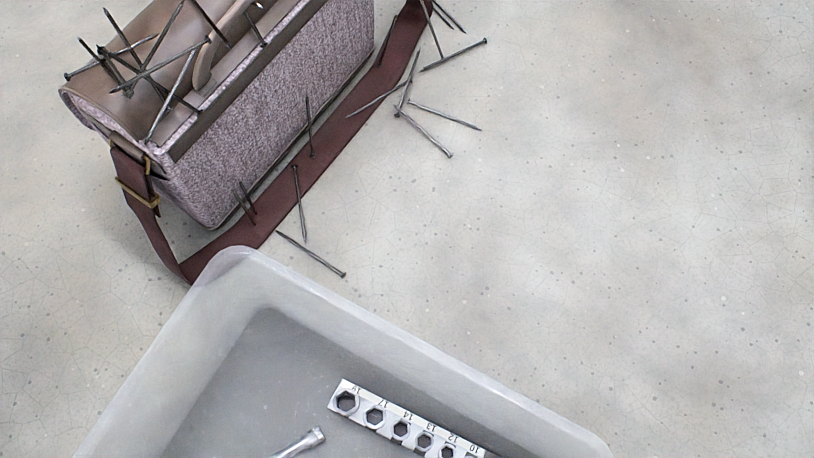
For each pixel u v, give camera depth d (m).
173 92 0.637
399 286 0.826
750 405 0.775
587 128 0.904
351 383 0.775
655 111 0.914
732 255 0.840
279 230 0.852
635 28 0.962
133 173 0.683
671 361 0.793
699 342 0.801
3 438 0.763
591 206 0.864
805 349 0.798
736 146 0.895
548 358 0.794
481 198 0.868
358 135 0.901
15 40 0.956
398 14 0.967
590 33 0.959
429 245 0.845
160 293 0.823
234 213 0.861
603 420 0.769
